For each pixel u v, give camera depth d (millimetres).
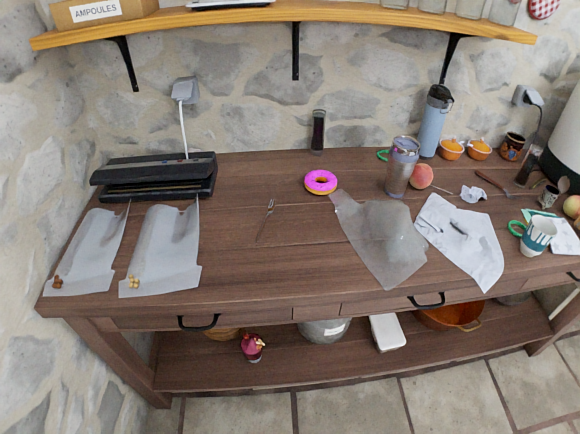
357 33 861
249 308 683
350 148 1123
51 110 732
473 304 1255
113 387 978
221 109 988
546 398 1223
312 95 987
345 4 729
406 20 664
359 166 1037
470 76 969
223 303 661
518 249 767
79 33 602
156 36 807
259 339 1107
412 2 802
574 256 746
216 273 712
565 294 1228
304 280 701
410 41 883
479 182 990
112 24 604
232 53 871
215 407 1261
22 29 605
